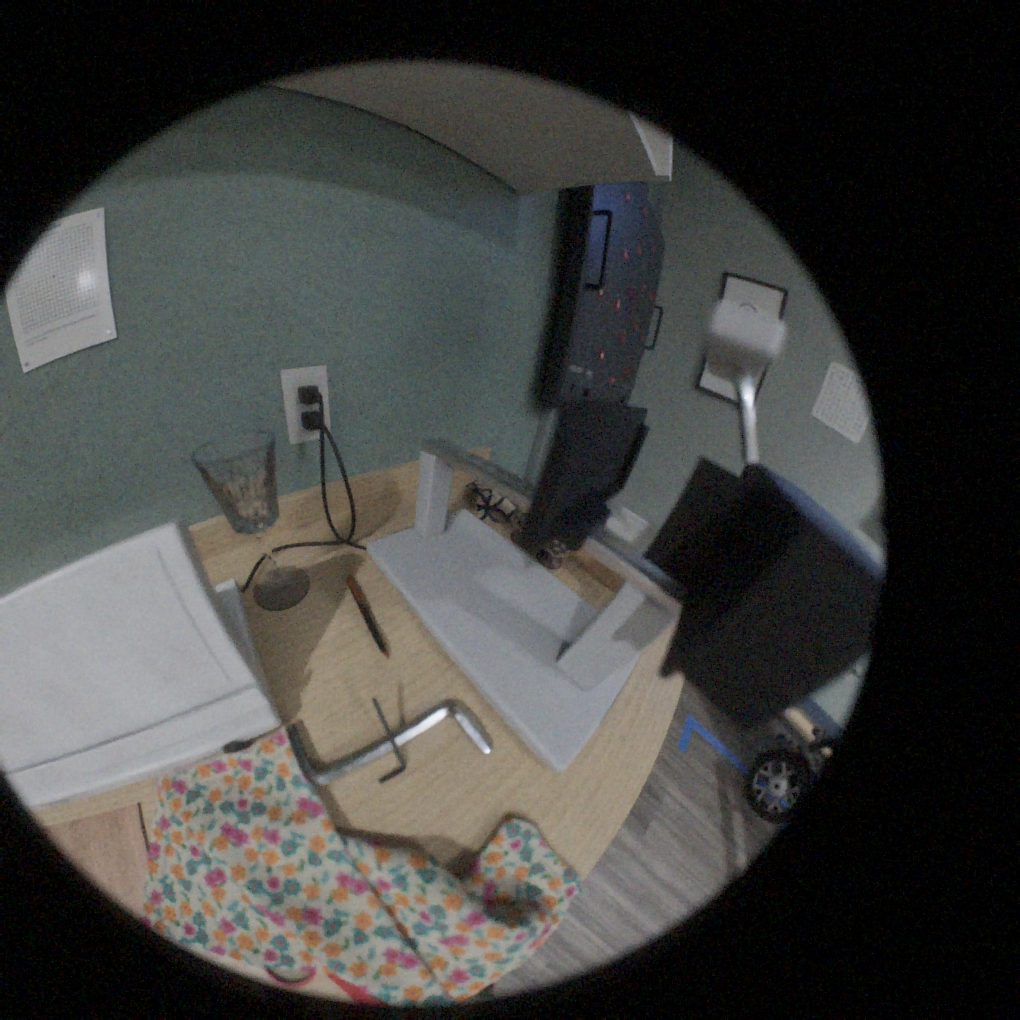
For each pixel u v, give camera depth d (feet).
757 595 0.169
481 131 0.456
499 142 0.509
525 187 0.839
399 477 1.735
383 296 1.064
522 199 0.972
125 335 0.545
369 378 1.299
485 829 0.466
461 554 1.235
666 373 3.092
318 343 1.046
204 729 0.521
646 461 3.991
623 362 2.424
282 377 1.032
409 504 1.717
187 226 0.441
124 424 0.710
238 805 0.435
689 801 1.414
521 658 0.824
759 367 0.172
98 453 0.680
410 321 1.223
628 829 1.422
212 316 0.720
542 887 0.309
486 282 1.291
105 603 0.384
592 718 0.636
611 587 1.185
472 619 0.951
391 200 0.745
